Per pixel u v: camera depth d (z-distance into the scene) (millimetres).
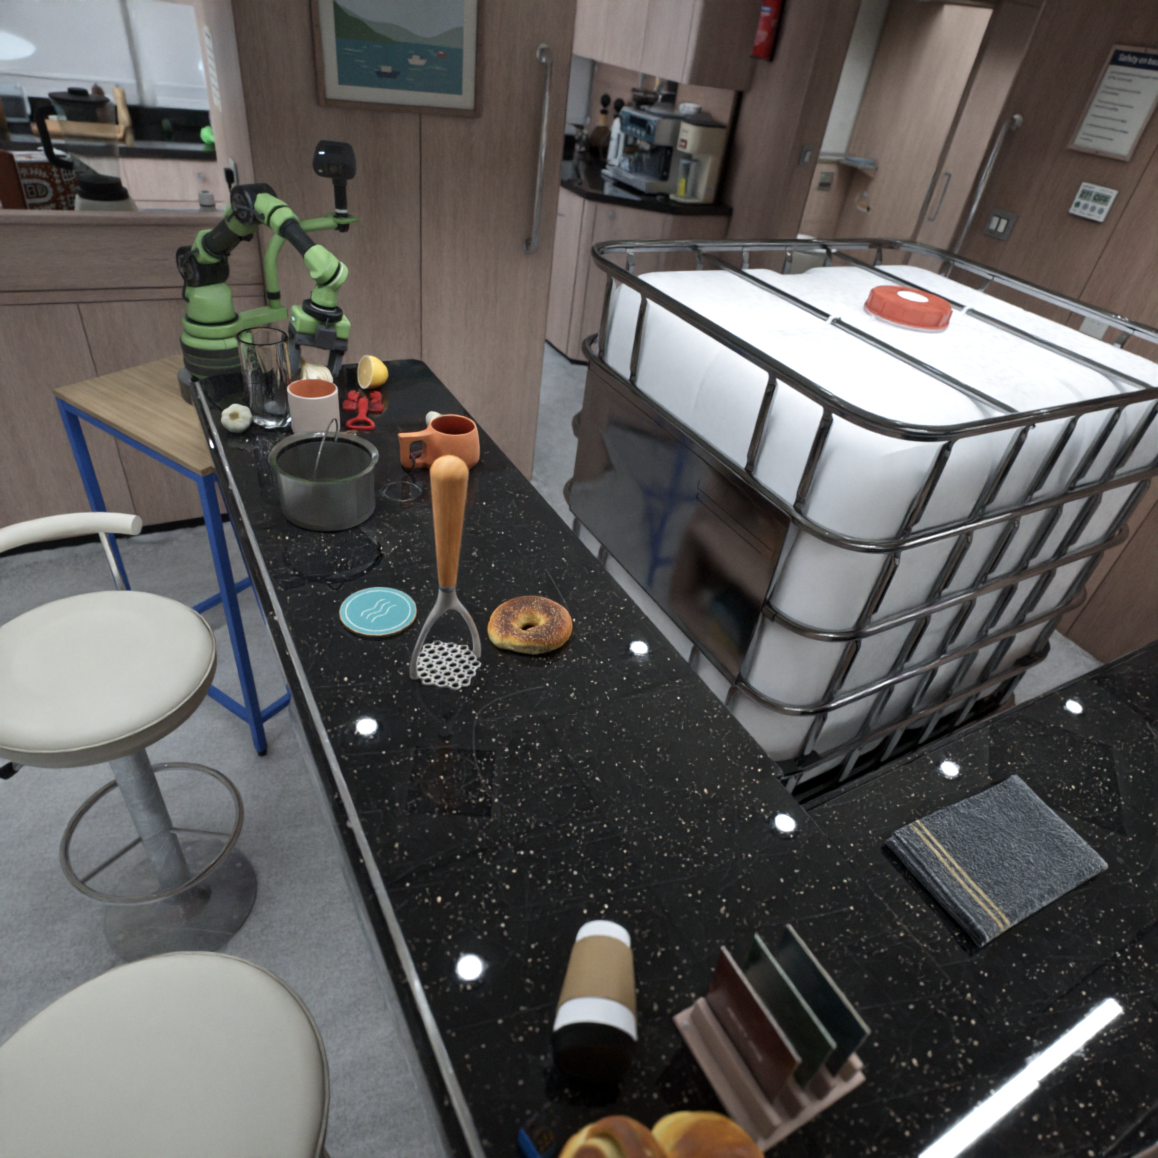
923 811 930
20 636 1200
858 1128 576
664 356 1664
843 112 5578
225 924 1620
